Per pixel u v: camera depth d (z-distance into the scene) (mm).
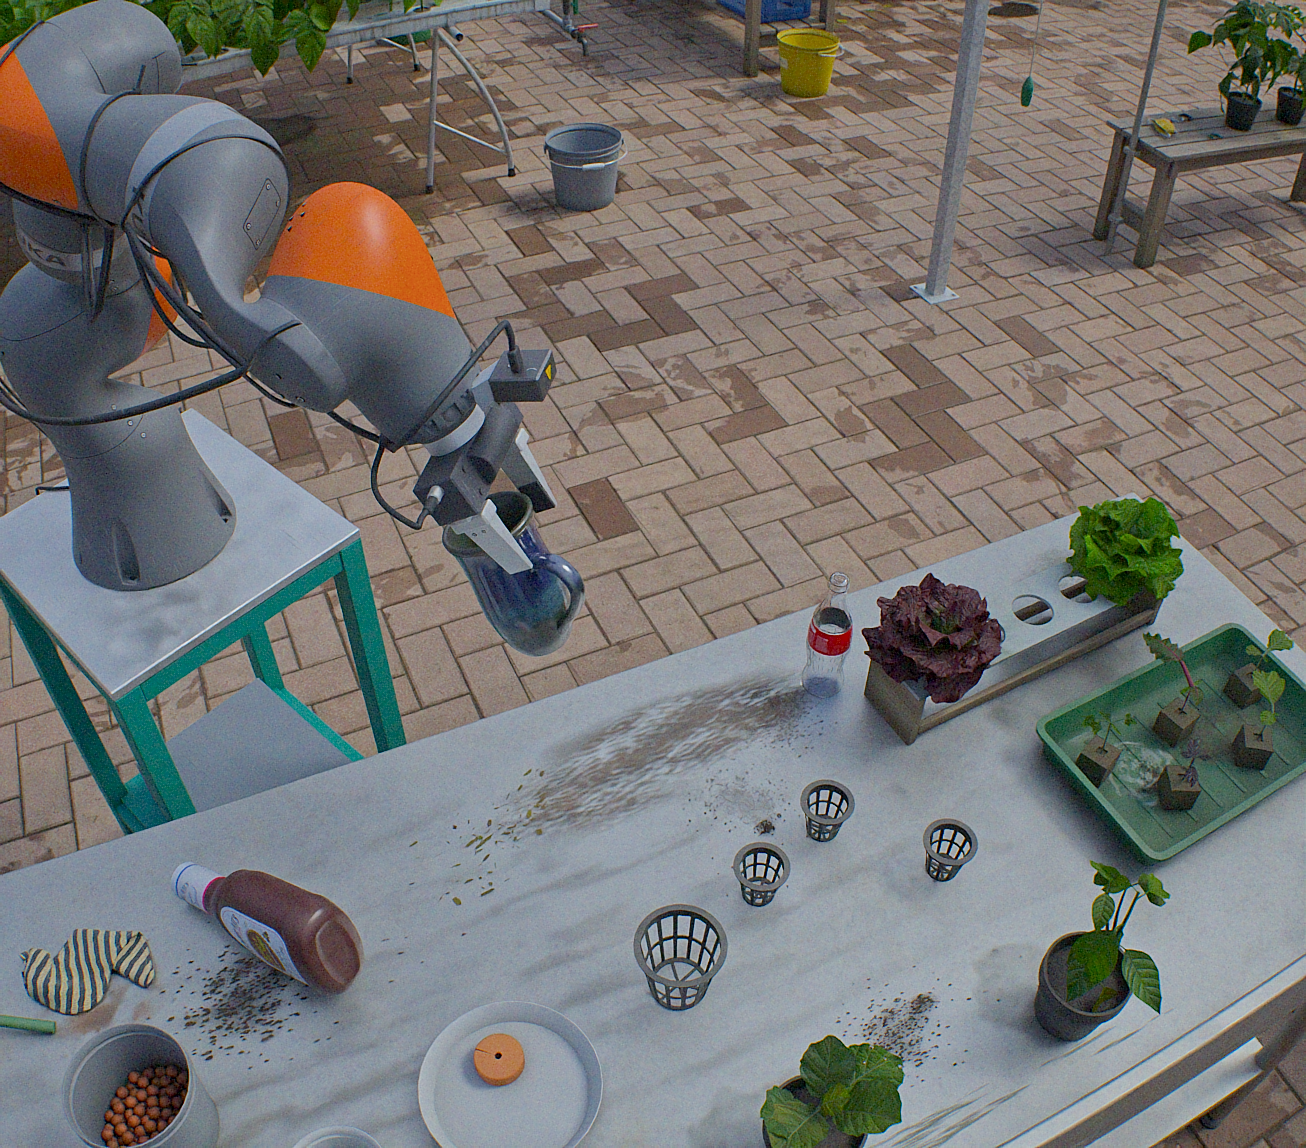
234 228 890
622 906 1178
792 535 2878
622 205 4202
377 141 4687
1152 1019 1066
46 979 1070
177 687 2512
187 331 3605
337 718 2454
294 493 1657
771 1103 884
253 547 1573
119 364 1357
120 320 1304
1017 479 3033
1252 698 1343
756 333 3546
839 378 3371
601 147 4204
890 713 1338
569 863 1216
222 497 1589
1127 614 1477
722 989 1109
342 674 2544
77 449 1387
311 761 1967
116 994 1089
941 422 3216
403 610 2689
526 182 4351
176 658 1440
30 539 1589
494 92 5071
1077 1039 1053
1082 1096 1012
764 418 3226
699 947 1143
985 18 3098
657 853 1225
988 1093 1020
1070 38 5828
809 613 1484
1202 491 3002
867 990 1104
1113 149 3829
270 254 3970
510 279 3799
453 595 2724
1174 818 1240
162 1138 885
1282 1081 1817
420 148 4614
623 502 2971
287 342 829
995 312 3659
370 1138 917
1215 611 1480
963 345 3510
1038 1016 1066
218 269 869
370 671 1760
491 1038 1049
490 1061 1031
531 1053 1056
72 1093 915
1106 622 1467
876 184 4353
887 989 1105
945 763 1308
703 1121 1010
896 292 3739
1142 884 955
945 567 1544
